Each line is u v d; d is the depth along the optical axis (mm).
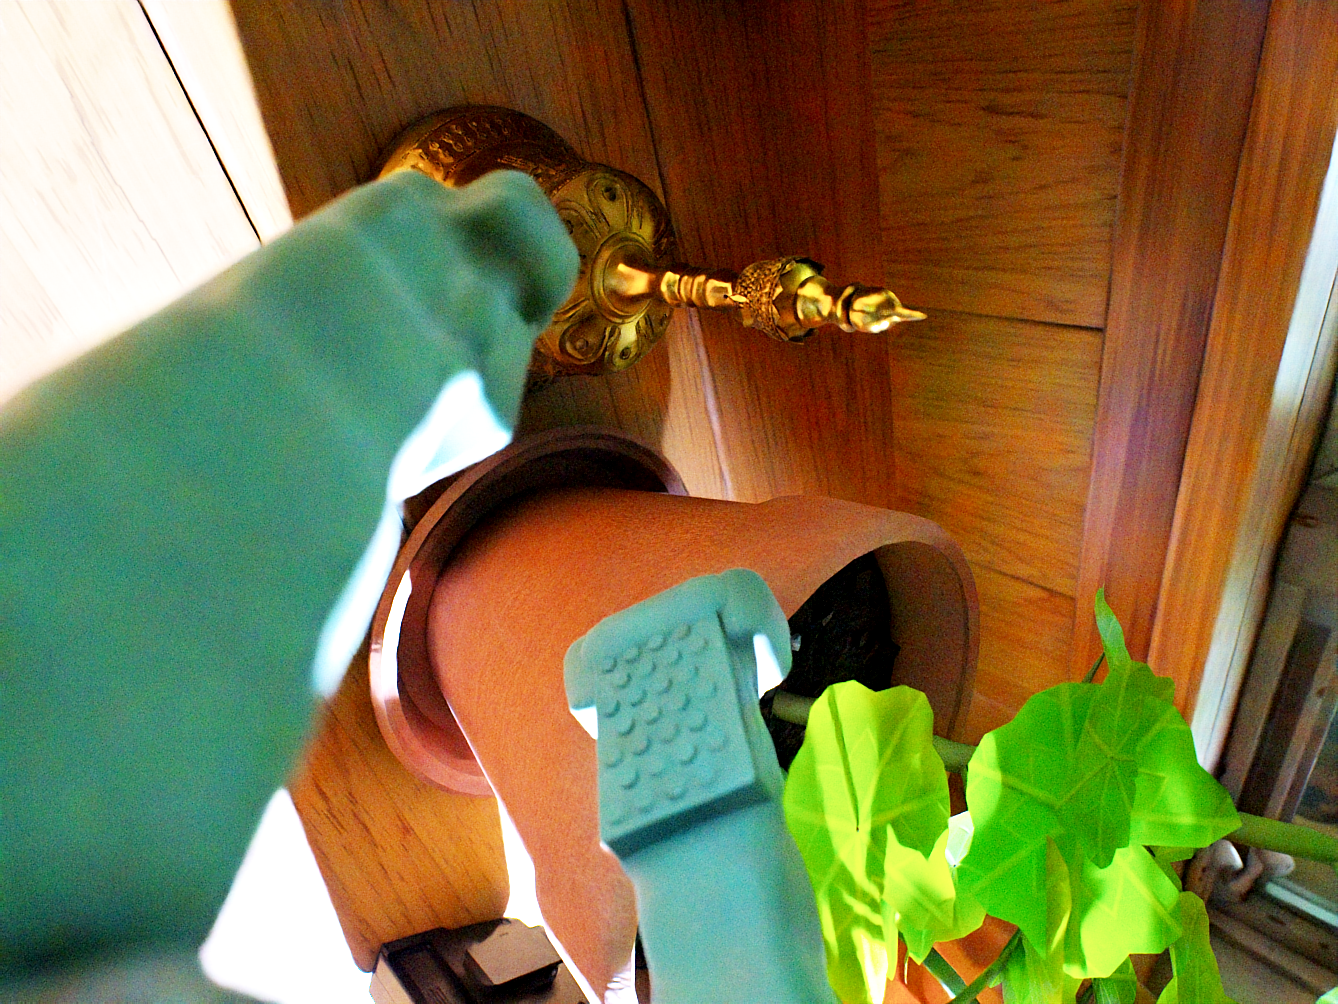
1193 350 344
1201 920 170
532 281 81
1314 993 621
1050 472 447
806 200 337
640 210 194
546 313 83
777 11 295
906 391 492
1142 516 404
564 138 246
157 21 170
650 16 256
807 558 159
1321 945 617
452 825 293
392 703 235
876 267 389
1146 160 319
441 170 201
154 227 179
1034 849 135
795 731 221
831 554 160
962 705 241
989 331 428
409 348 54
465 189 82
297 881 252
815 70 319
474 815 299
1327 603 475
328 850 257
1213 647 353
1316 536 418
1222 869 570
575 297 187
